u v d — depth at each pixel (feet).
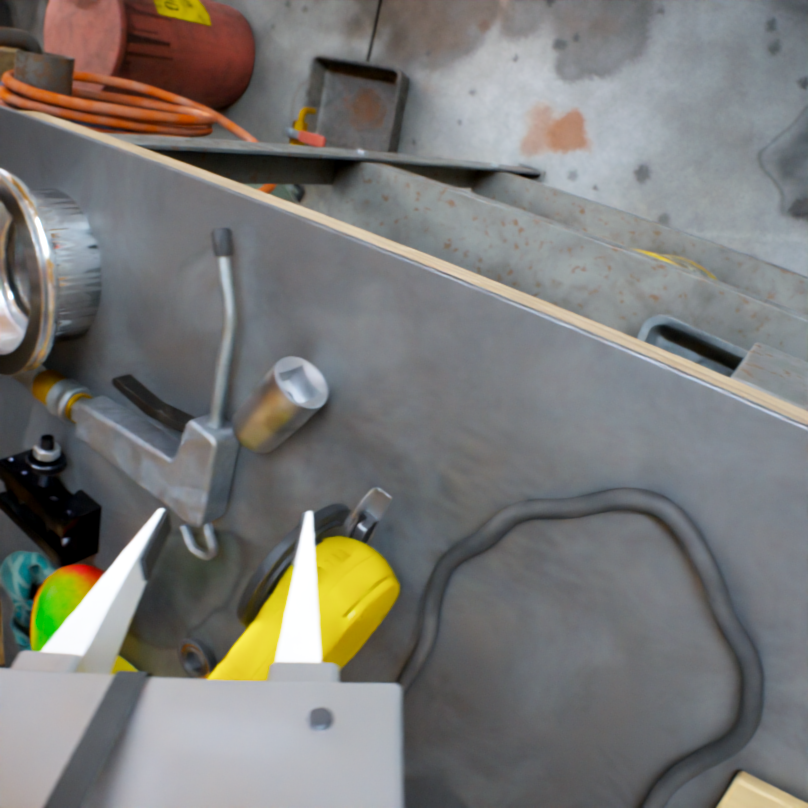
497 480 1.034
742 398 0.819
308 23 4.328
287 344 1.196
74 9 3.817
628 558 0.948
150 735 0.525
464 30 3.791
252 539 1.373
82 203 1.417
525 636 1.074
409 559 1.164
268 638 0.986
